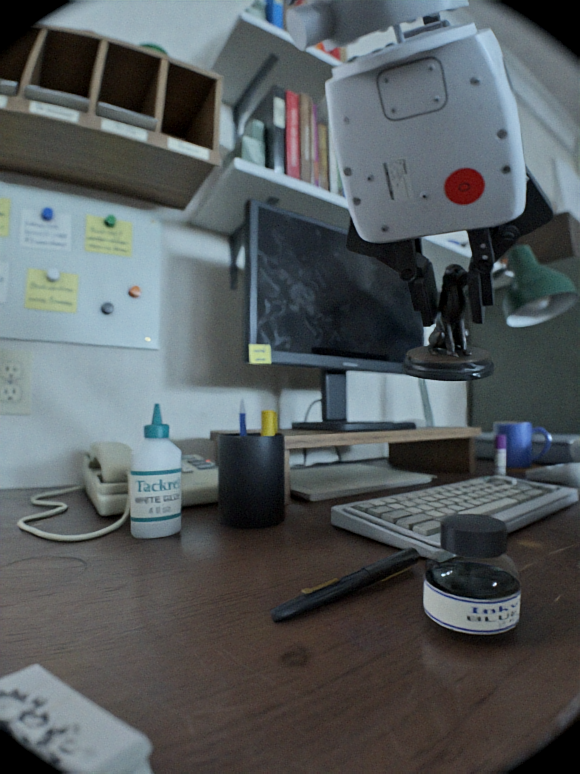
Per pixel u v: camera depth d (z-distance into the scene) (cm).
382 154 19.7
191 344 81.7
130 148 60.7
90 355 70.9
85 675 16.3
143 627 21.1
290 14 15.2
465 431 74.2
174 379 79.3
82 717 10.6
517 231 21.1
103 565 30.2
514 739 11.8
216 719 14.1
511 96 16.2
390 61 16.1
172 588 26.6
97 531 37.6
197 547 35.3
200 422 81.8
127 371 74.4
